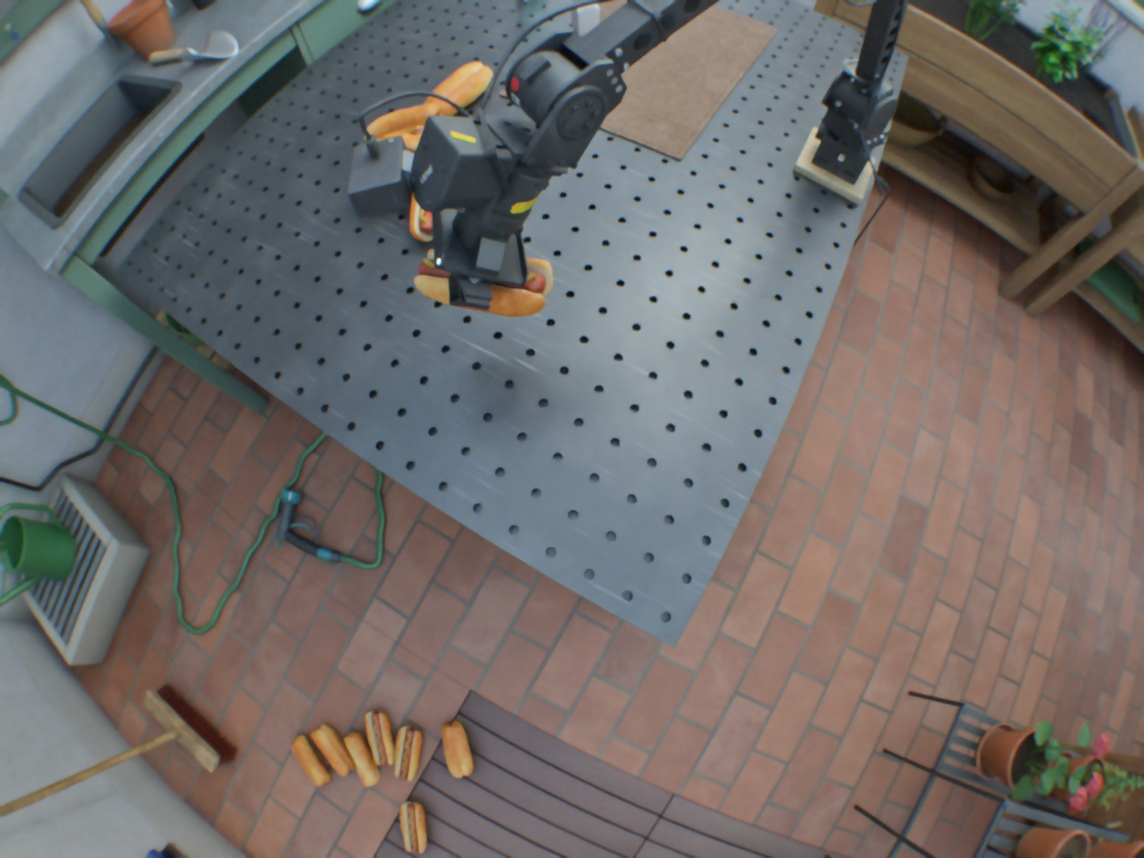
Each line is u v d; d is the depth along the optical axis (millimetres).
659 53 870
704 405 652
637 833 1127
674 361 670
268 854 1055
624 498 618
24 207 673
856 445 1424
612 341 679
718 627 1280
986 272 1632
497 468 630
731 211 747
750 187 764
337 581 1312
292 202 765
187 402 1471
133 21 671
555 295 700
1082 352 1539
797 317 692
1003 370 1505
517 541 603
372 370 668
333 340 683
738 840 1100
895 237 1662
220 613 1273
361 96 847
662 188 759
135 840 804
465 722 1208
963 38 940
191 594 1285
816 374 1491
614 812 1135
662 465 630
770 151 792
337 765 1109
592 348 676
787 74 869
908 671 1224
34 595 1114
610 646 1269
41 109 670
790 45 906
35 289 933
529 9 934
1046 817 637
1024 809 651
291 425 1445
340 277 714
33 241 636
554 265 714
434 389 659
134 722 1148
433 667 1250
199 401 1471
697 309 694
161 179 824
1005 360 1517
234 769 1133
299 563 1325
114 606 1205
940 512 1360
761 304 697
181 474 1397
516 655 1261
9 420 950
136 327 893
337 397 657
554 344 678
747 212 747
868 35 497
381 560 1320
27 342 966
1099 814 767
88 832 701
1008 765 777
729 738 1191
